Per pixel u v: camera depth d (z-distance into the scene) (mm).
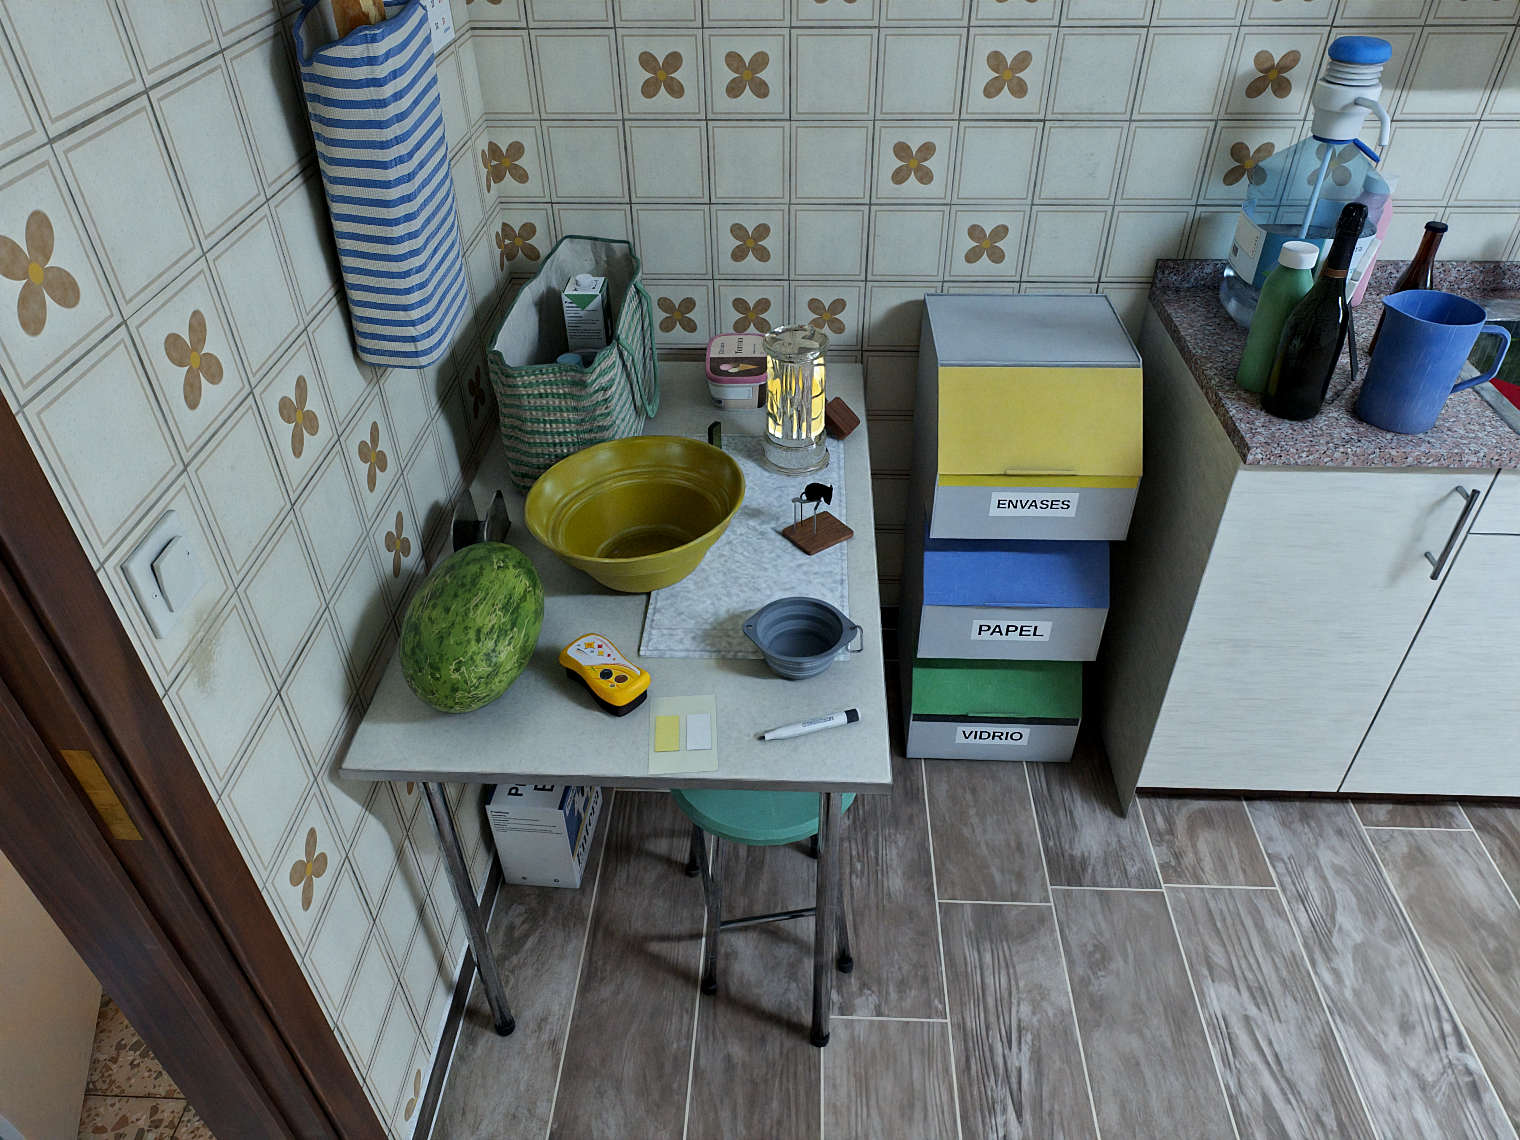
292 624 1217
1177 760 2026
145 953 1079
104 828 950
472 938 1620
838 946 1853
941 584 1993
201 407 1027
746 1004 1843
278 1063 1215
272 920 1157
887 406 2232
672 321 2132
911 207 1968
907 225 1990
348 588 1365
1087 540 1986
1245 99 1828
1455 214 1934
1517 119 1829
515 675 1330
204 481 1034
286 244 1188
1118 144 1883
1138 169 1908
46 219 814
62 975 1743
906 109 1861
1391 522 1664
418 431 1602
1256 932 1942
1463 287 1998
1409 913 1969
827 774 1279
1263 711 1934
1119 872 2047
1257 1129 1669
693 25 1792
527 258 2062
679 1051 1778
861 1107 1702
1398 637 1811
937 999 1846
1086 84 1824
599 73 1846
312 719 1271
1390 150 1870
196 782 1007
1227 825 2131
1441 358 1509
